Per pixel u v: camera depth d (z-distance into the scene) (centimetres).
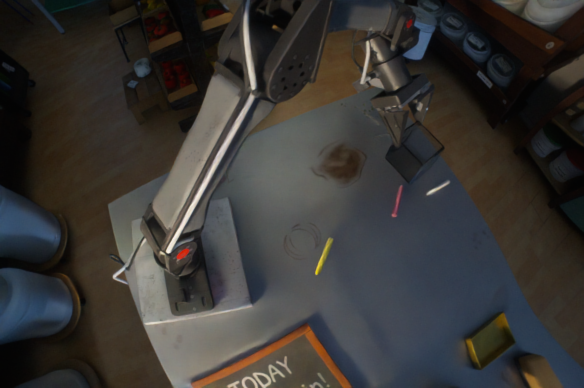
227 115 28.3
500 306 45.2
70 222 144.4
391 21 34.9
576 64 138.8
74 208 148.7
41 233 112.3
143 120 174.8
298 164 58.9
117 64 209.7
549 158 159.0
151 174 159.9
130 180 158.0
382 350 43.3
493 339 42.0
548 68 120.3
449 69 211.0
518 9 123.6
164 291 45.7
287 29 23.5
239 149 60.3
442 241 52.0
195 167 31.2
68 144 171.0
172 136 171.9
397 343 43.7
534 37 114.9
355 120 64.3
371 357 42.8
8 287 83.8
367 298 47.5
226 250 49.4
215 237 50.4
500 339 41.8
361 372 41.6
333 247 51.6
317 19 23.3
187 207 30.1
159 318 43.5
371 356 42.9
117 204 54.3
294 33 23.2
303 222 53.6
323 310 46.7
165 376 111.2
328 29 27.9
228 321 45.5
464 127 181.3
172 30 118.0
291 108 182.1
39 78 211.2
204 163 30.9
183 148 32.0
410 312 46.2
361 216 54.2
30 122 183.4
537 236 144.3
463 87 201.7
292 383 40.4
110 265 134.9
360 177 57.9
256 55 25.6
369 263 50.3
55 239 123.2
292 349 43.1
